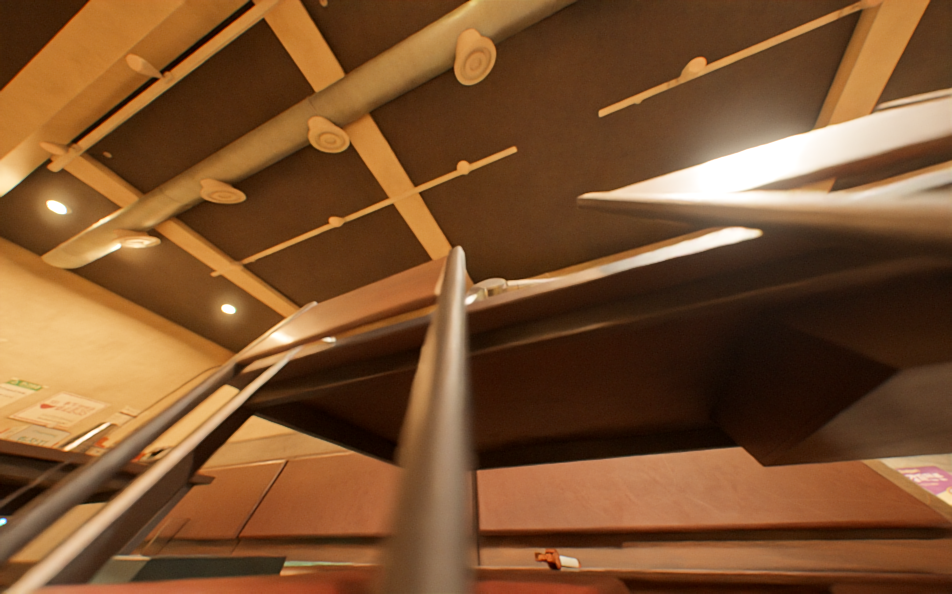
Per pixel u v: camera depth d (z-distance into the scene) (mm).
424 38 1174
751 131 1630
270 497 1068
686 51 1370
